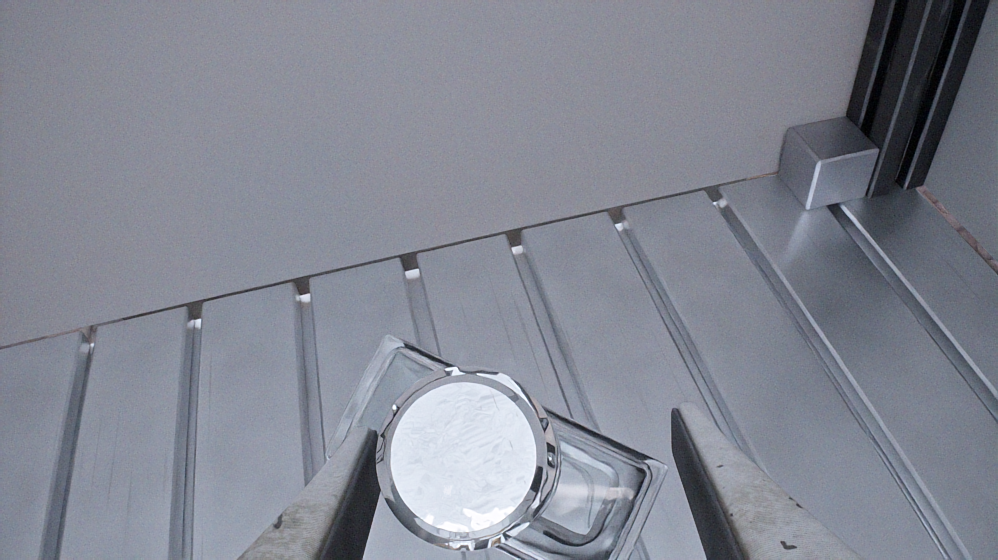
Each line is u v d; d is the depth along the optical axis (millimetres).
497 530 108
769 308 376
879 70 392
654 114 397
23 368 386
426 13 328
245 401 361
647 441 329
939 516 293
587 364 361
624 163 416
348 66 336
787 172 434
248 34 314
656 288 408
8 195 336
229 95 331
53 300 385
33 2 281
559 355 381
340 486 116
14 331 393
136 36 302
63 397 370
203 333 394
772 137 429
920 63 362
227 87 329
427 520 108
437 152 381
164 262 387
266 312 401
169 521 318
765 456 318
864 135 411
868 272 387
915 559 280
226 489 327
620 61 369
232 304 407
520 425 111
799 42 386
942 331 359
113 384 374
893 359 347
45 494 331
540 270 407
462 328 383
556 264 409
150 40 305
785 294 390
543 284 400
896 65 372
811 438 322
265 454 339
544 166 404
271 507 320
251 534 311
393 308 396
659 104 393
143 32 301
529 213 425
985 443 312
